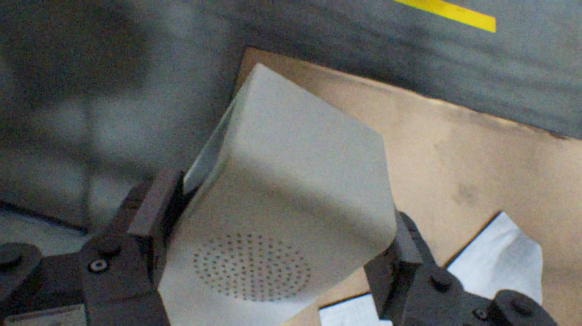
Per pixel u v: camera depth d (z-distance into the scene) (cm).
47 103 109.4
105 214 102.2
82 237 99.0
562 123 150.4
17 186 100.0
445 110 46.7
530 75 156.1
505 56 156.9
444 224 41.1
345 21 144.8
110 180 105.6
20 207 69.1
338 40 140.8
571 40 169.6
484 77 150.1
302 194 9.9
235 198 10.0
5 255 8.1
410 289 9.6
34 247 8.6
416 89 140.5
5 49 112.3
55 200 100.7
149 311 7.1
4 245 8.6
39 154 104.0
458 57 150.9
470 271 39.4
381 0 152.9
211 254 11.6
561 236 43.8
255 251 11.4
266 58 43.7
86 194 102.9
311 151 11.0
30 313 8.3
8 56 111.8
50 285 8.4
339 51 139.1
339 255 11.2
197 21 130.4
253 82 11.6
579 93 158.6
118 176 106.4
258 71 12.1
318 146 11.3
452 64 148.9
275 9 139.6
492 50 156.5
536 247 41.5
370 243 10.8
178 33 127.0
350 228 10.5
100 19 122.6
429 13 156.2
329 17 143.8
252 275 12.3
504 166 45.6
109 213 102.5
